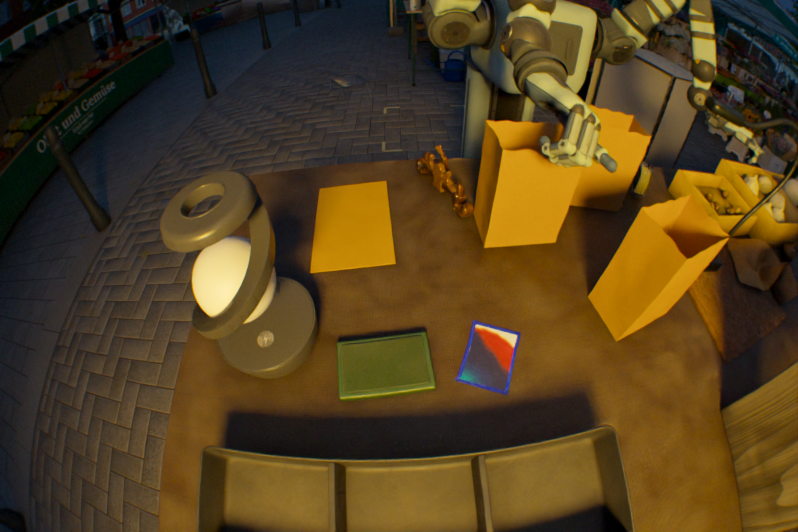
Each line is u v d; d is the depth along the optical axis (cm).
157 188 192.3
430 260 45.6
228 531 21.8
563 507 24.3
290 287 38.2
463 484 26.8
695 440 26.4
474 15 51.8
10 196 168.6
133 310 124.8
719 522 18.1
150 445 84.8
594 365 34.7
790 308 36.2
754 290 39.5
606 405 31.4
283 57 397.0
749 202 48.2
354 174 59.0
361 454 29.2
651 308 32.0
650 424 29.0
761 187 54.8
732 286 40.5
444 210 52.2
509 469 27.6
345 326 39.0
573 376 34.1
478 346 37.1
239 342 33.1
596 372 34.1
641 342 36.2
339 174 59.1
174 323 122.2
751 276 39.0
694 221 31.1
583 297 41.1
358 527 23.9
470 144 96.2
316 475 27.2
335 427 31.0
